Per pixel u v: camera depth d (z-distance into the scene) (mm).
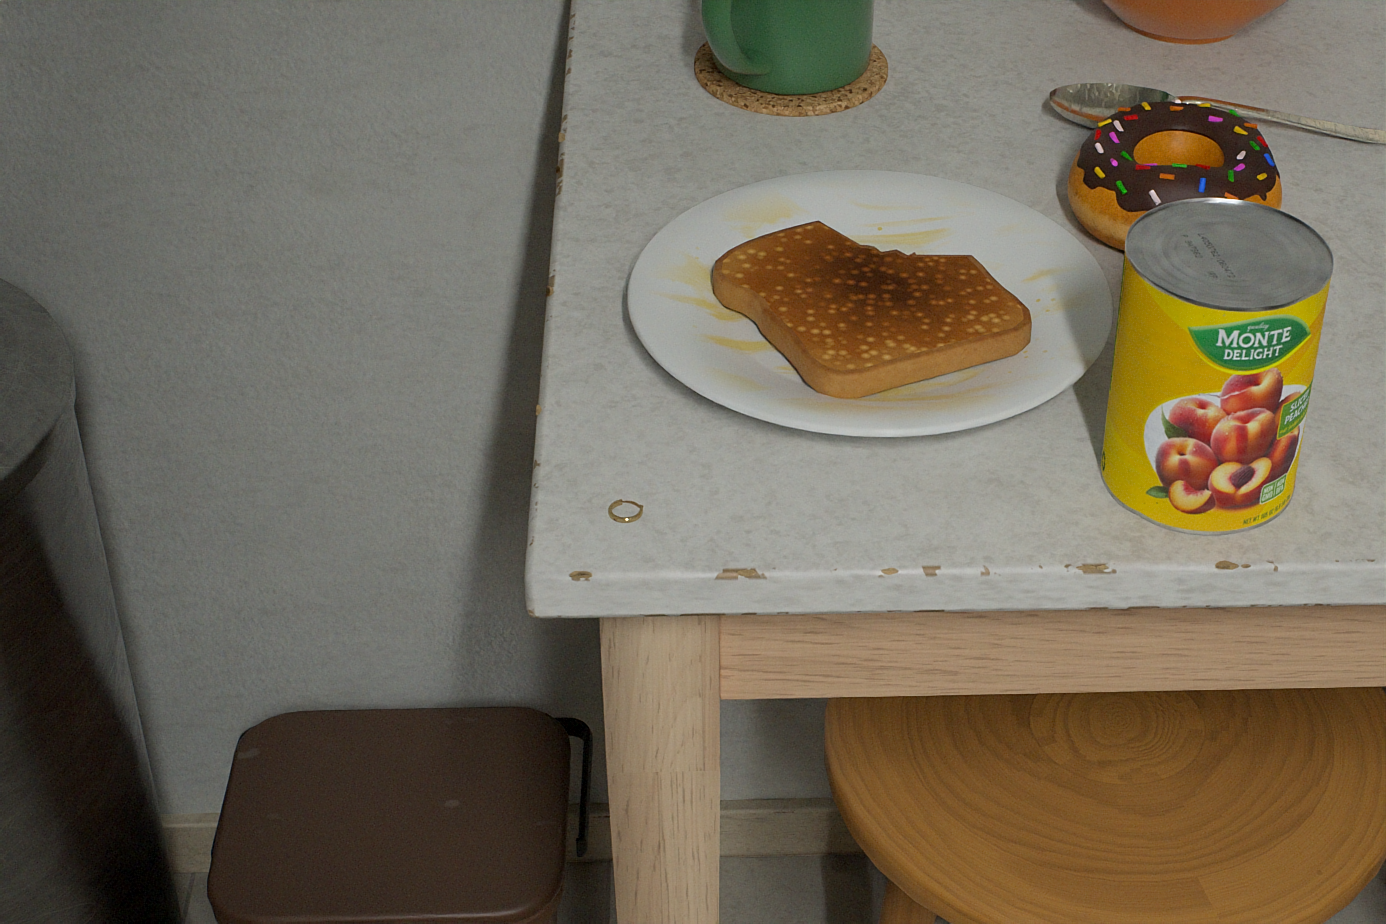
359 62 1375
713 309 984
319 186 1422
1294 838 1202
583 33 1192
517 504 1581
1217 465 881
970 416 919
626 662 921
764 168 1097
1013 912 1153
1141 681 964
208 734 1679
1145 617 943
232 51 1364
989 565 880
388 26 1363
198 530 1569
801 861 1789
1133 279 859
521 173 1430
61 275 1442
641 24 1203
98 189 1409
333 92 1385
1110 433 907
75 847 1387
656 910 1009
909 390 951
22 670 1295
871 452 930
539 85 1395
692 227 1019
